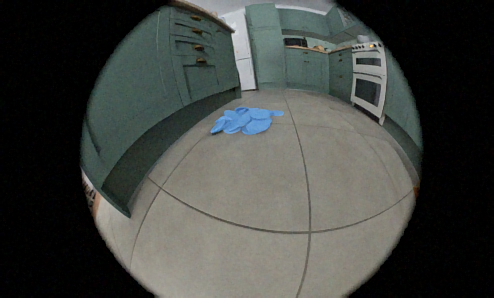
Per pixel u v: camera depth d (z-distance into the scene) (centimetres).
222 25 34.1
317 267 5.7
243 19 62.7
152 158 28.7
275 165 24.1
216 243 11.7
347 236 7.6
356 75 45.2
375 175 13.2
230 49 63.2
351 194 13.5
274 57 122.2
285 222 13.8
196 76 40.0
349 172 17.7
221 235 12.9
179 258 7.8
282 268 7.5
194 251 9.9
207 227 14.0
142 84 14.1
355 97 62.8
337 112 53.0
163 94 25.3
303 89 153.8
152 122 23.3
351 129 33.6
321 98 94.2
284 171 22.3
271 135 34.9
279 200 17.2
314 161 23.1
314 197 16.0
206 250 10.4
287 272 6.7
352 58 36.0
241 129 41.3
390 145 17.6
